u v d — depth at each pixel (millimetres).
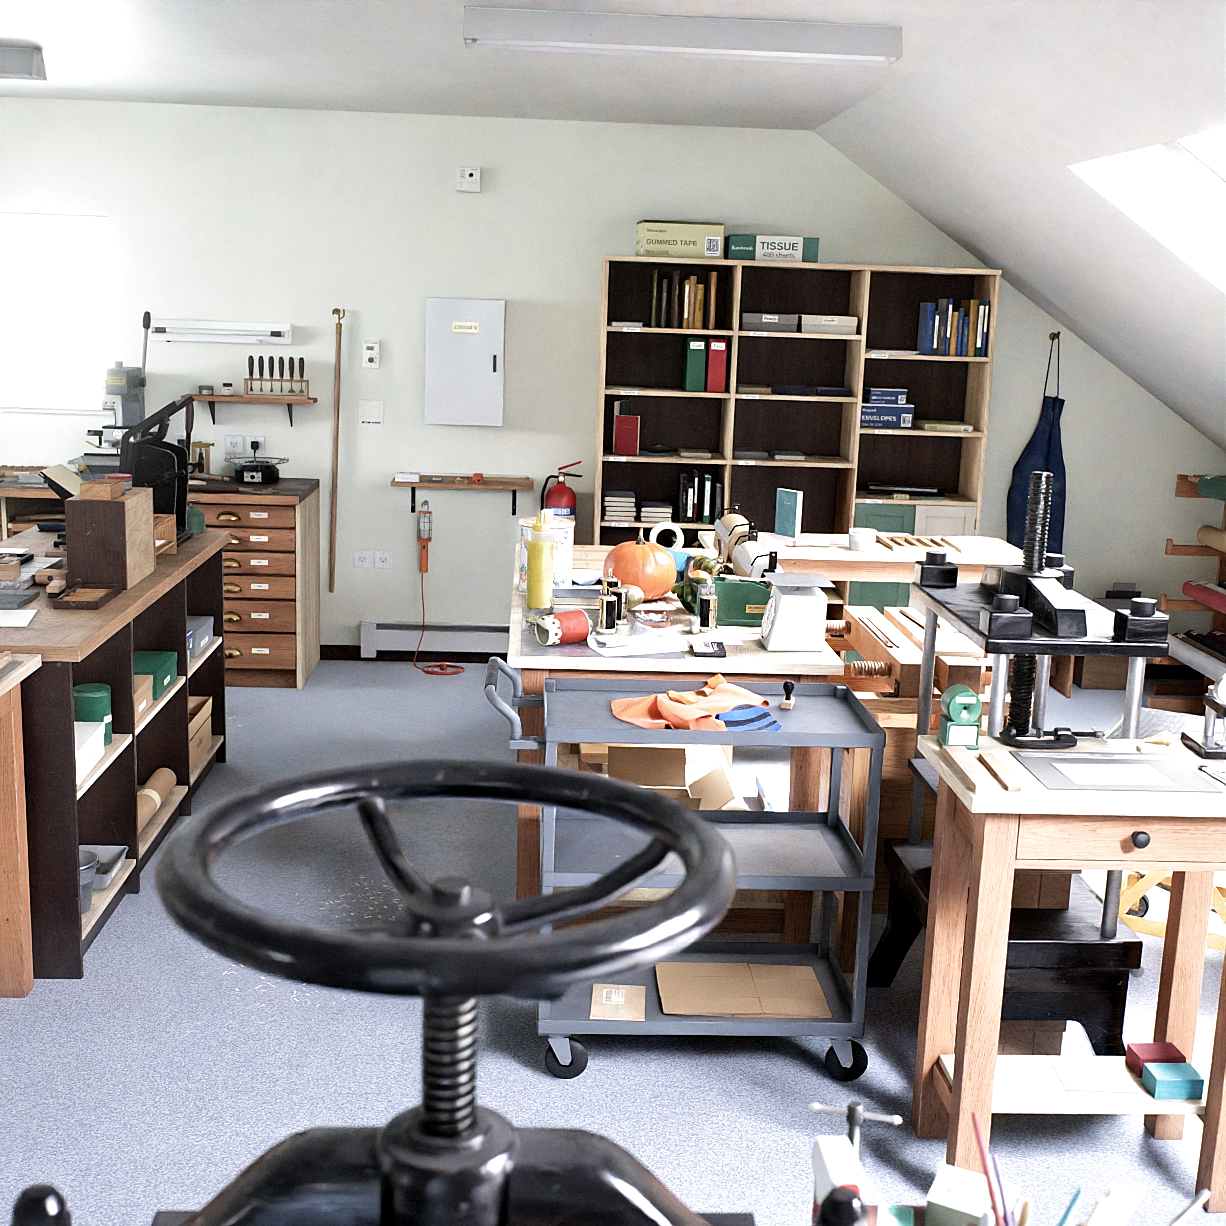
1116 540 7568
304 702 6706
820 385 7330
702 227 6861
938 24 4351
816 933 4432
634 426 7049
